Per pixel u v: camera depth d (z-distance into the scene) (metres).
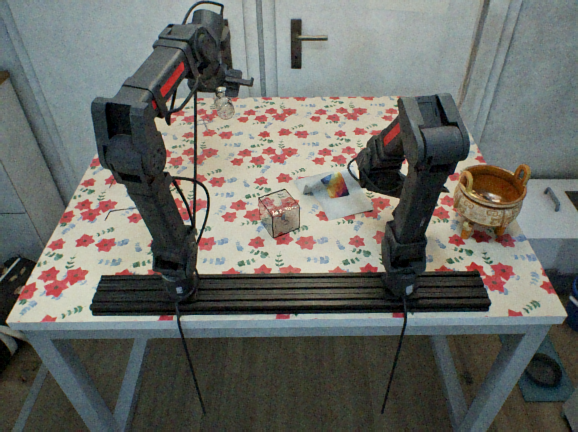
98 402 1.289
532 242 1.928
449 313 0.985
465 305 0.972
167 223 0.829
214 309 0.971
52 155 2.143
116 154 0.702
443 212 1.224
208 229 1.180
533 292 1.026
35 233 2.064
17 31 1.749
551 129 2.049
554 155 2.140
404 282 0.943
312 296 0.983
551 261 2.005
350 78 1.860
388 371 1.874
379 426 1.710
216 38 0.876
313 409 1.759
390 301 0.972
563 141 2.090
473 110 1.954
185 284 0.950
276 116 1.595
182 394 1.806
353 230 1.175
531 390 1.808
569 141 2.090
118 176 0.731
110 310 0.970
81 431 1.701
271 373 1.870
